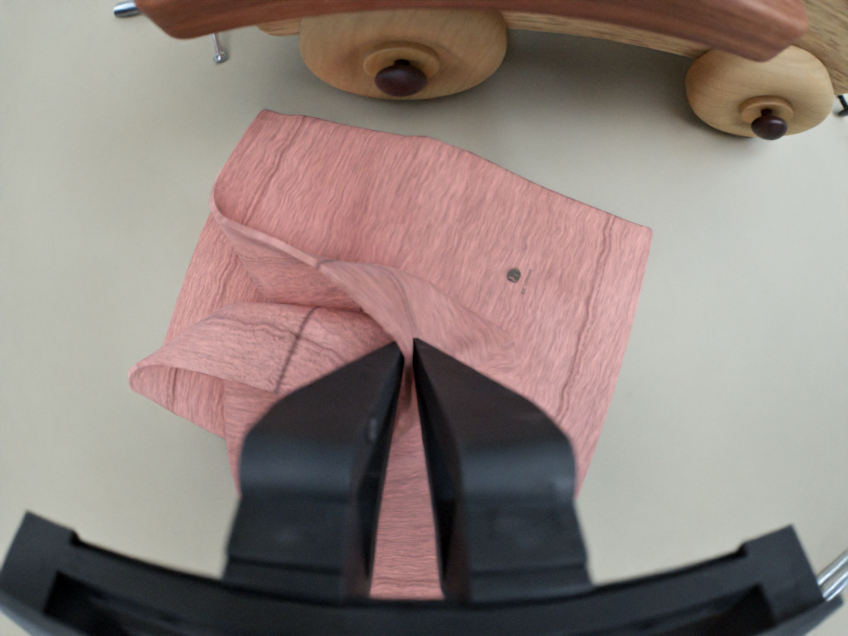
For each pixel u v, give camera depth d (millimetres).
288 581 57
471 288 164
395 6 85
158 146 177
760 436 173
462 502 70
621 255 169
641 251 168
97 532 185
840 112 159
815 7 76
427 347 132
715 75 125
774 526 174
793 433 172
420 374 126
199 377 166
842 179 167
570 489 70
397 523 168
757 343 172
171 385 161
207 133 177
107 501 184
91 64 178
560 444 73
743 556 59
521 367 171
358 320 150
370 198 157
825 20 79
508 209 162
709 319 172
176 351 140
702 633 64
